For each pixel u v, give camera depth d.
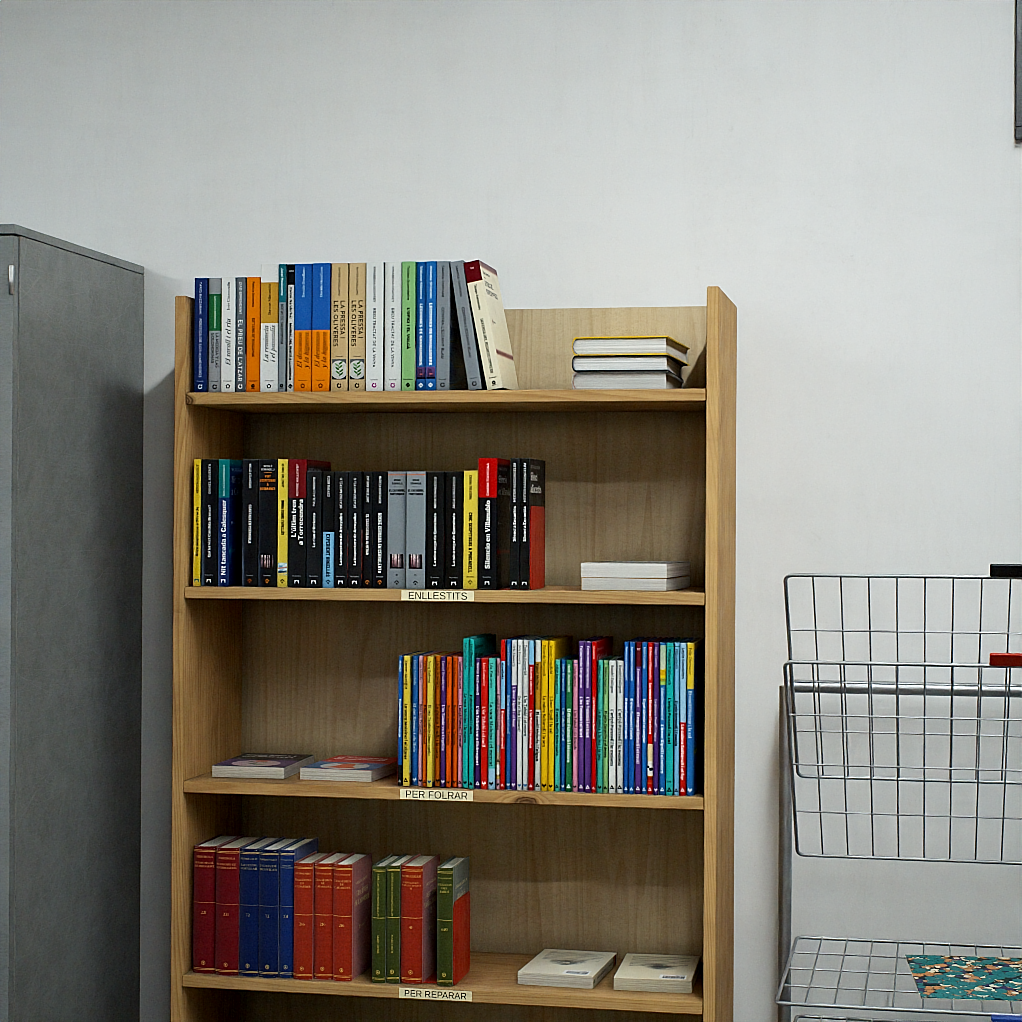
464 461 3.581
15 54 3.778
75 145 3.753
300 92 3.666
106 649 3.554
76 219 3.752
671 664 3.221
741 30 3.507
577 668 3.258
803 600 3.480
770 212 3.495
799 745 3.480
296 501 3.348
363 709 3.615
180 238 3.711
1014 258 3.413
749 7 3.505
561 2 3.571
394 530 3.319
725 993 3.348
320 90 3.659
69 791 3.403
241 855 3.369
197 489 3.384
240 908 3.370
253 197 3.683
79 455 3.437
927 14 3.444
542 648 3.267
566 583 3.543
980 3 3.426
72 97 3.755
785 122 3.491
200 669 3.453
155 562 3.717
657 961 3.403
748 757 3.497
